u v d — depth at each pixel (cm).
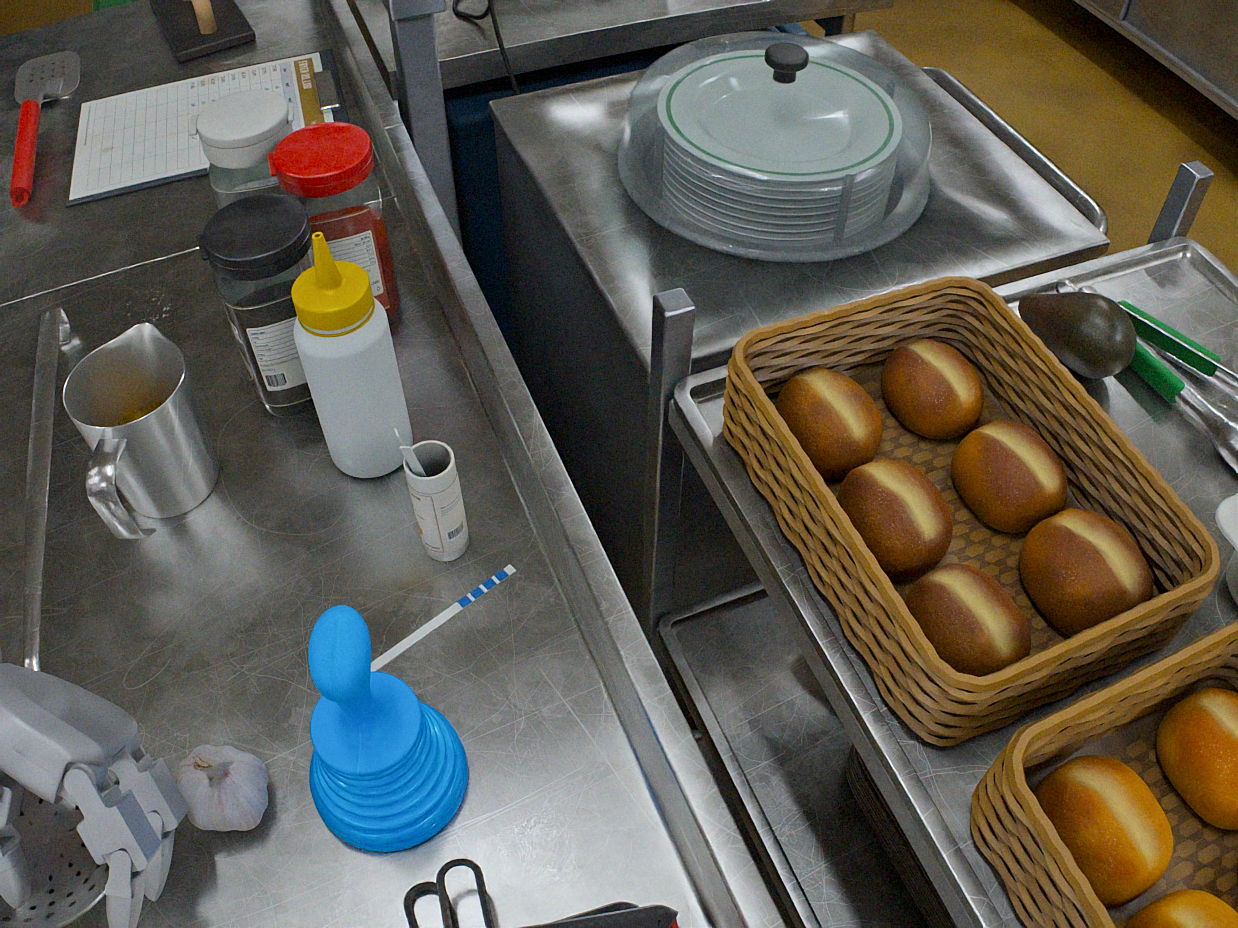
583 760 64.3
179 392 69.6
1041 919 51.4
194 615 70.6
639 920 53.4
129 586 72.1
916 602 62.5
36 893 56.6
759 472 71.2
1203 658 56.5
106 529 75.3
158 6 129.3
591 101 113.8
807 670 101.9
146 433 68.6
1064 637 64.8
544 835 61.1
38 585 68.6
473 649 69.3
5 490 77.6
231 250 70.8
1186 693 61.9
